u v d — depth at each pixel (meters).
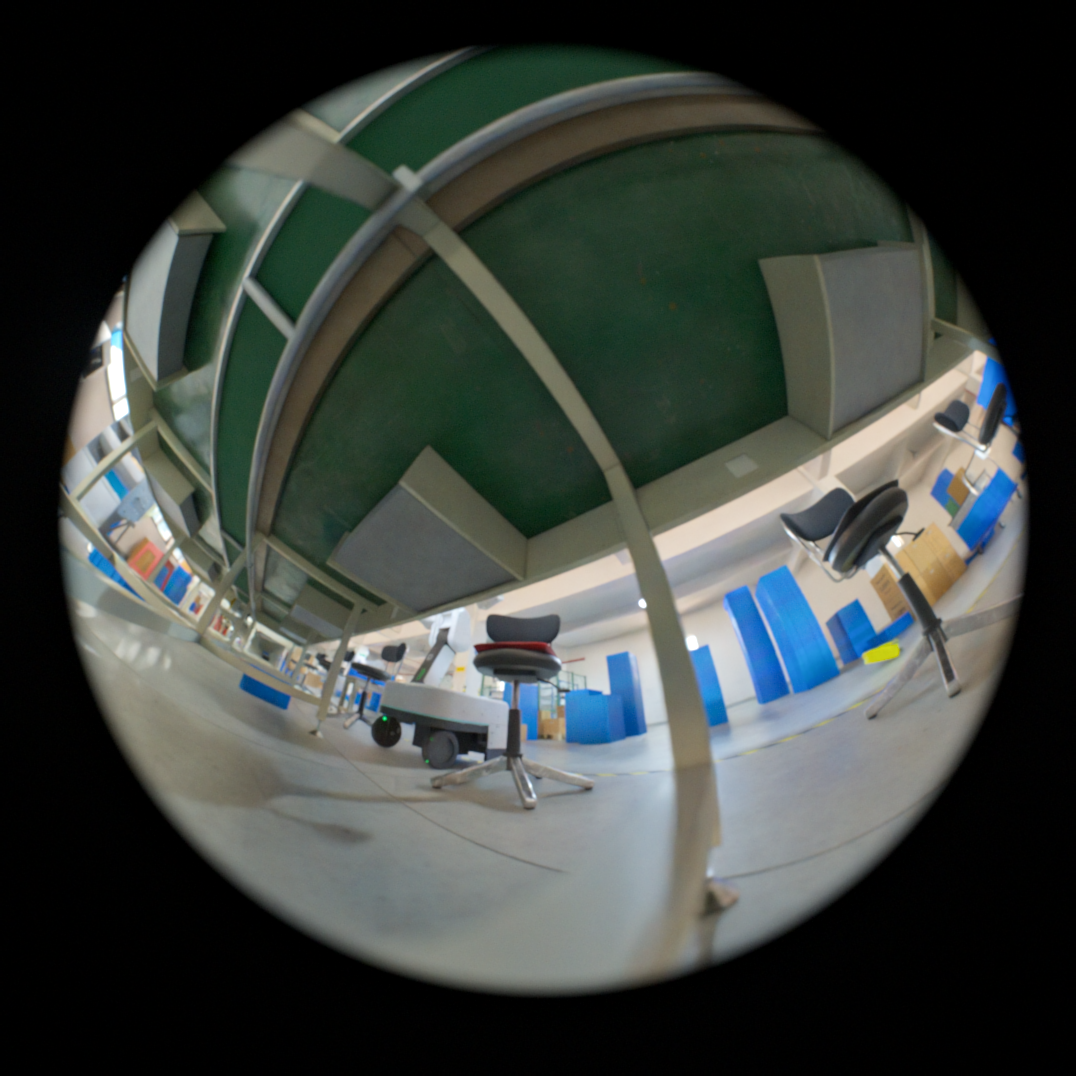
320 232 0.143
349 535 0.681
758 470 0.408
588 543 0.579
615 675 3.679
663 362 0.390
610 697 2.705
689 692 0.196
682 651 0.229
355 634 1.099
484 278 0.270
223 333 0.210
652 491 0.560
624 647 8.327
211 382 0.279
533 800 0.373
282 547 0.772
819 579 5.189
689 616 7.622
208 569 0.989
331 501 0.624
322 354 0.321
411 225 0.167
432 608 0.807
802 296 0.183
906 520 3.241
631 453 0.533
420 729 0.929
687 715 0.181
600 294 0.314
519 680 0.826
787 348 0.302
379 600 1.062
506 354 0.392
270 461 0.473
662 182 0.147
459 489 0.553
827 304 0.150
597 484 0.594
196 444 0.390
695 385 0.414
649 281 0.288
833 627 1.940
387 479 0.577
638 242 0.240
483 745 1.002
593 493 0.612
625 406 0.459
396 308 0.311
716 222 0.180
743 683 5.142
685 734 0.169
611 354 0.389
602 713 2.495
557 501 0.631
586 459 0.547
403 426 0.481
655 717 6.041
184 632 0.208
